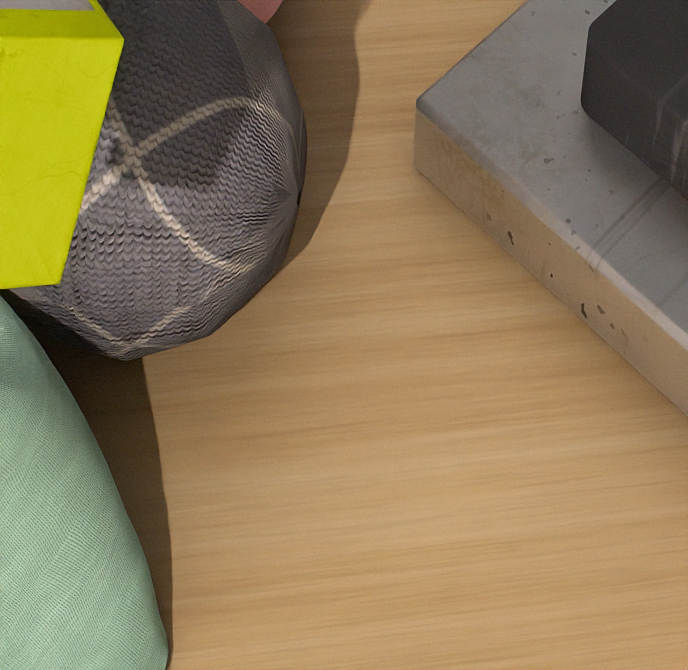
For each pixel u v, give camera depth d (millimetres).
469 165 402
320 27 440
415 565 364
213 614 354
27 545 331
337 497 371
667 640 360
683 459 383
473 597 362
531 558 367
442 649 355
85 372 381
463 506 372
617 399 390
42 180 256
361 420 381
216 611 355
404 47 438
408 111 428
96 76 254
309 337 391
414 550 366
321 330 392
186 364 385
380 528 368
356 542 366
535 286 404
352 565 363
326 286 399
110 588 338
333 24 440
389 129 424
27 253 261
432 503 372
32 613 334
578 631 360
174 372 383
